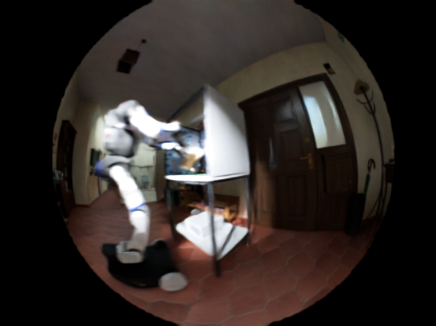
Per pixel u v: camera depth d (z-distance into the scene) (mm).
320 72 846
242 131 1085
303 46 895
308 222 970
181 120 3238
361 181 564
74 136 959
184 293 345
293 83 1137
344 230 582
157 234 1153
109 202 2030
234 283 480
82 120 1160
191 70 1696
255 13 541
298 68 1061
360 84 303
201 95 2534
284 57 1175
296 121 1168
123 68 659
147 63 1245
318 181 964
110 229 880
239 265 684
